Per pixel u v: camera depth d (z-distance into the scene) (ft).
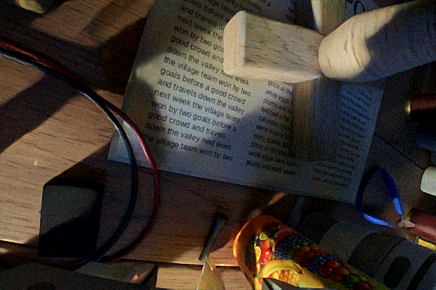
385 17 0.352
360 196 0.841
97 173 0.444
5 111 0.359
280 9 0.571
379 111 0.854
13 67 0.355
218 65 0.517
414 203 1.151
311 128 0.551
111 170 0.456
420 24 0.303
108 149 0.448
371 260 0.457
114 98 0.440
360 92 0.729
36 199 0.399
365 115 0.795
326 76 0.536
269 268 0.450
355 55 0.411
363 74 0.429
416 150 1.066
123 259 0.501
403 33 0.326
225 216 0.574
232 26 0.451
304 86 0.564
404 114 0.948
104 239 0.466
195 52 0.489
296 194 0.701
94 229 0.417
